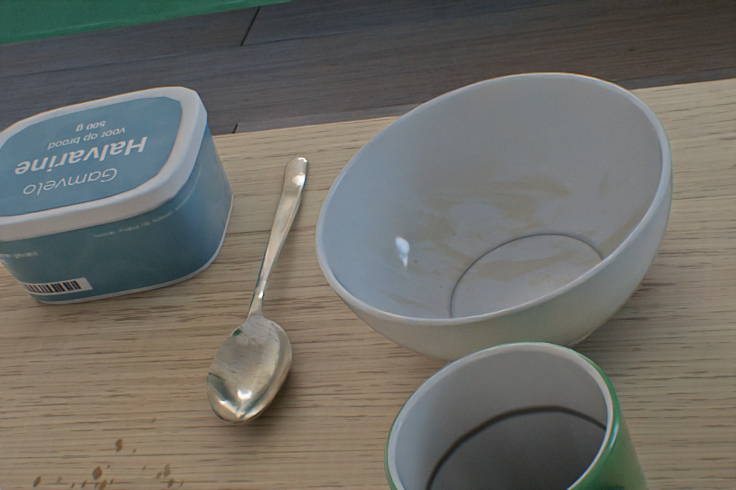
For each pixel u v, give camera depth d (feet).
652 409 2.188
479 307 2.399
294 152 2.873
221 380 2.473
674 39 6.877
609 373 2.259
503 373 1.929
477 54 7.275
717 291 2.300
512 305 2.379
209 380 2.462
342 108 7.327
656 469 2.114
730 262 2.332
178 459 2.423
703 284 2.319
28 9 7.351
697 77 6.649
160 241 2.647
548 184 2.462
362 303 2.182
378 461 2.286
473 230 2.479
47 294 2.766
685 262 2.362
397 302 2.376
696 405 2.167
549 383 1.923
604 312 2.155
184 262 2.688
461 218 2.483
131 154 2.666
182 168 2.601
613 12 7.157
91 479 2.455
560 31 7.189
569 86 2.391
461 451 1.974
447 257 2.461
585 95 2.381
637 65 6.836
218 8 6.837
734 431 2.116
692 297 2.308
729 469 2.075
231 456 2.390
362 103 7.303
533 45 7.182
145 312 2.695
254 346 2.511
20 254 2.695
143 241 2.644
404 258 2.439
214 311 2.638
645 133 2.295
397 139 2.451
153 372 2.581
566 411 1.946
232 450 2.398
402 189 2.466
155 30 8.367
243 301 2.631
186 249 2.673
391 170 2.456
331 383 2.429
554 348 1.878
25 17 7.307
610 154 2.388
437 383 1.911
